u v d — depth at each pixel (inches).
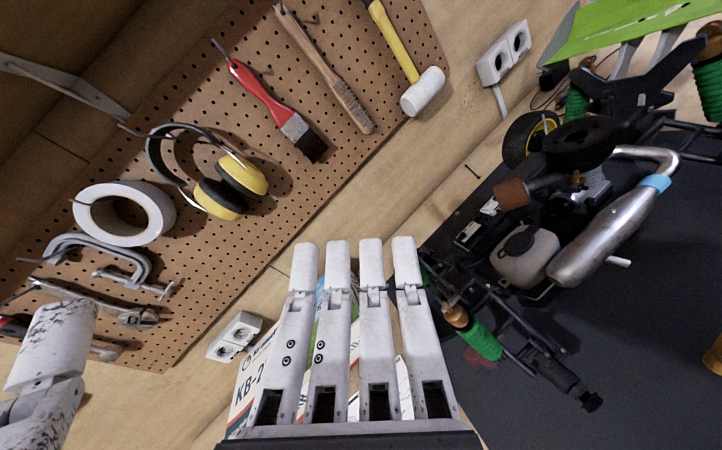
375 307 3.88
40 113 12.81
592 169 9.26
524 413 9.99
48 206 14.74
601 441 8.25
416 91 17.83
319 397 2.98
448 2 18.86
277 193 18.93
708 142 11.58
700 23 16.18
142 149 14.71
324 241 23.38
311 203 20.36
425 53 18.94
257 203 18.65
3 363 17.19
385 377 3.01
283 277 23.25
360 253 4.61
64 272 15.71
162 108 14.30
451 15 19.34
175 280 18.63
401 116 20.30
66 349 2.85
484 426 10.60
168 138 14.19
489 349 8.85
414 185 24.82
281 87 16.17
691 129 9.92
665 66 8.83
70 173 14.52
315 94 17.13
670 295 9.29
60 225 14.67
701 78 8.62
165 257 17.68
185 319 20.24
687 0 8.90
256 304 23.31
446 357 13.63
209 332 22.58
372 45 17.26
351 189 22.22
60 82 12.27
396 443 2.09
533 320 11.87
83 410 20.92
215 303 20.70
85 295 16.24
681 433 7.35
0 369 17.27
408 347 3.33
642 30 9.46
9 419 2.37
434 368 3.06
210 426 26.45
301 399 16.91
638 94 10.06
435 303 12.88
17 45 9.76
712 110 9.02
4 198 13.88
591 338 10.04
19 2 8.83
